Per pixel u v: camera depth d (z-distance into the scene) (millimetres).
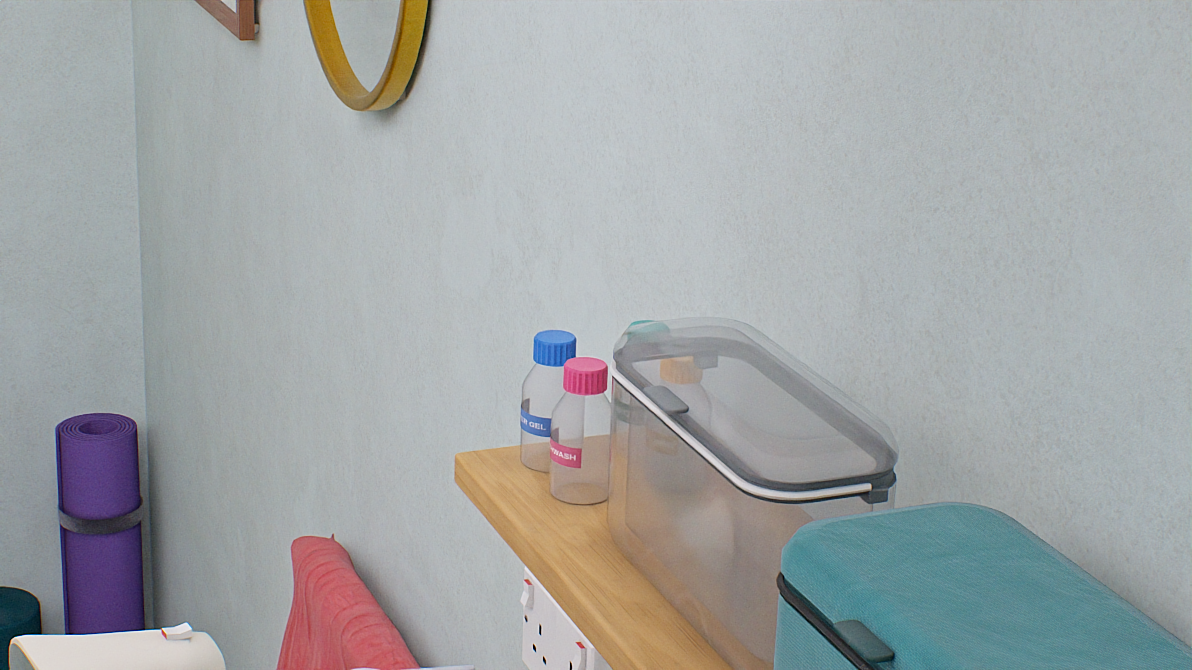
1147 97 990
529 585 1732
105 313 3420
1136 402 1020
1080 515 1072
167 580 3464
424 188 2012
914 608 959
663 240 1514
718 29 1400
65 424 3380
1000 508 1140
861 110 1237
